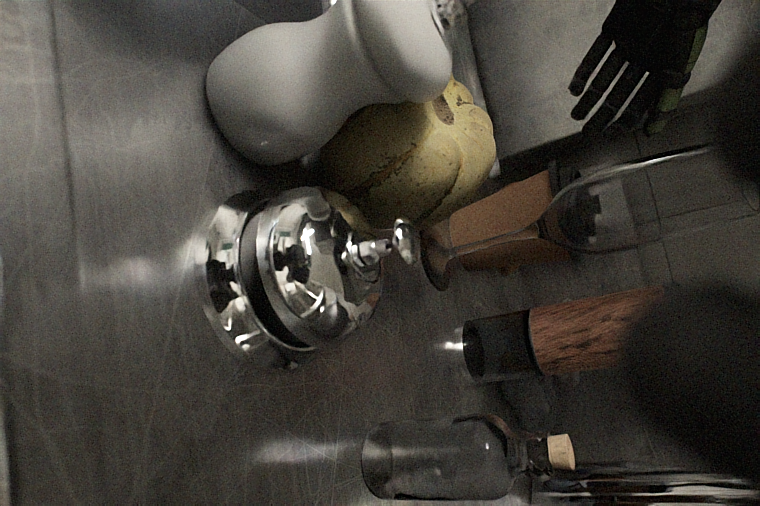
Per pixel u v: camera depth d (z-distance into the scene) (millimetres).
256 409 188
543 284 701
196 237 181
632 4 389
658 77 421
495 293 529
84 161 149
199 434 163
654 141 651
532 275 708
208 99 197
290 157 212
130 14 176
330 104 190
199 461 161
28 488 107
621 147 671
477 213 425
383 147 211
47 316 119
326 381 231
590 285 669
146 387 150
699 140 625
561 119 631
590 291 669
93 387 125
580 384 674
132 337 150
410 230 176
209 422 168
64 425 117
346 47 170
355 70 174
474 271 479
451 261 426
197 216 184
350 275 180
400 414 287
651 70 423
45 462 111
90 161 150
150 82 178
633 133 663
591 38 613
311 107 189
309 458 209
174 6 197
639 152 659
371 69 171
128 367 146
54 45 136
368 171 219
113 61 166
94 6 164
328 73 180
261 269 170
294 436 204
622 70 595
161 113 179
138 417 146
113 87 163
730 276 607
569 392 681
